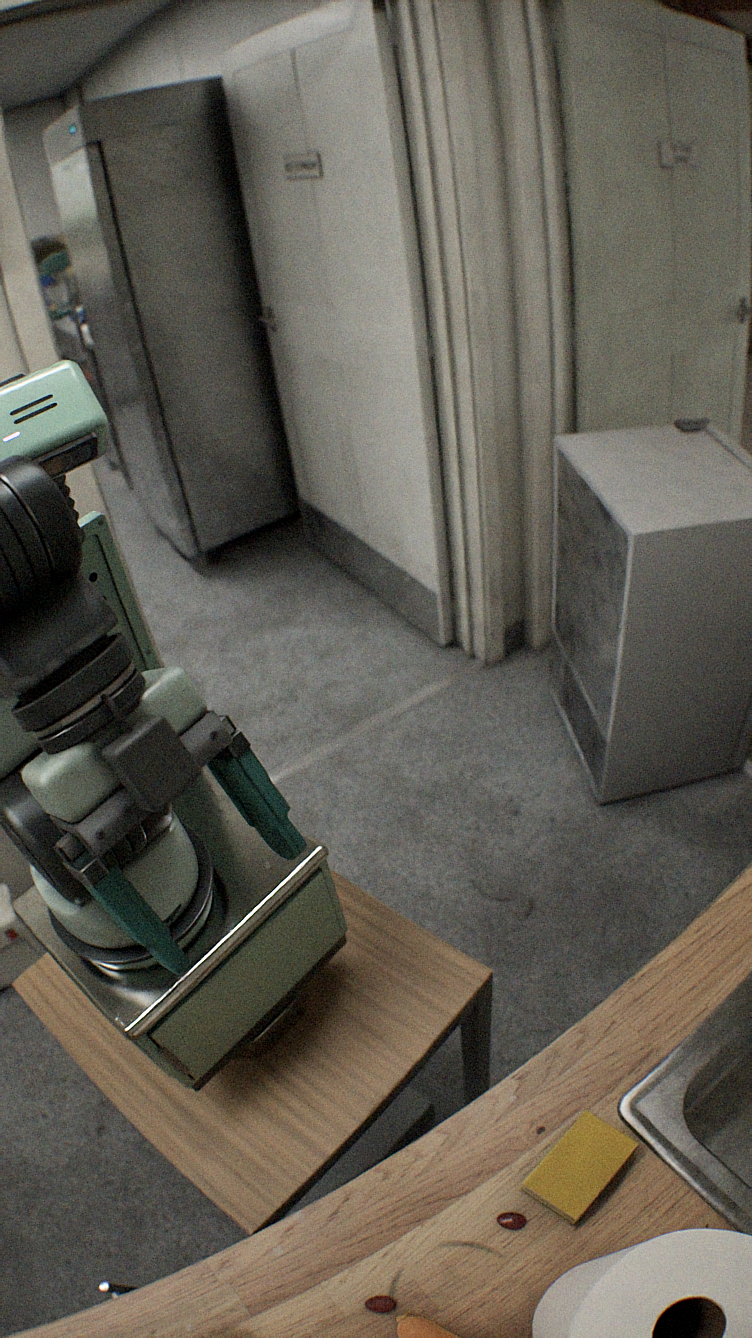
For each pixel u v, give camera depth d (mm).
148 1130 685
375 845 1959
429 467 2099
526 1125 588
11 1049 1550
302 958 722
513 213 1593
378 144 1532
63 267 3743
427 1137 592
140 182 2074
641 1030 642
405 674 2457
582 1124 557
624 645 1582
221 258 2401
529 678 2372
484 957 1667
